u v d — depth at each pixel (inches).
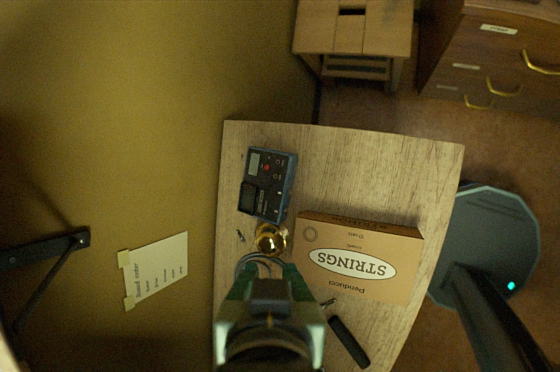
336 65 33.88
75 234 9.78
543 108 19.84
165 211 15.67
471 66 17.69
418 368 40.35
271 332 5.34
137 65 11.46
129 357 13.86
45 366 8.33
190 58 14.78
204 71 16.29
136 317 14.32
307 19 26.47
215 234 21.67
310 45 26.87
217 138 19.37
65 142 8.99
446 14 15.19
